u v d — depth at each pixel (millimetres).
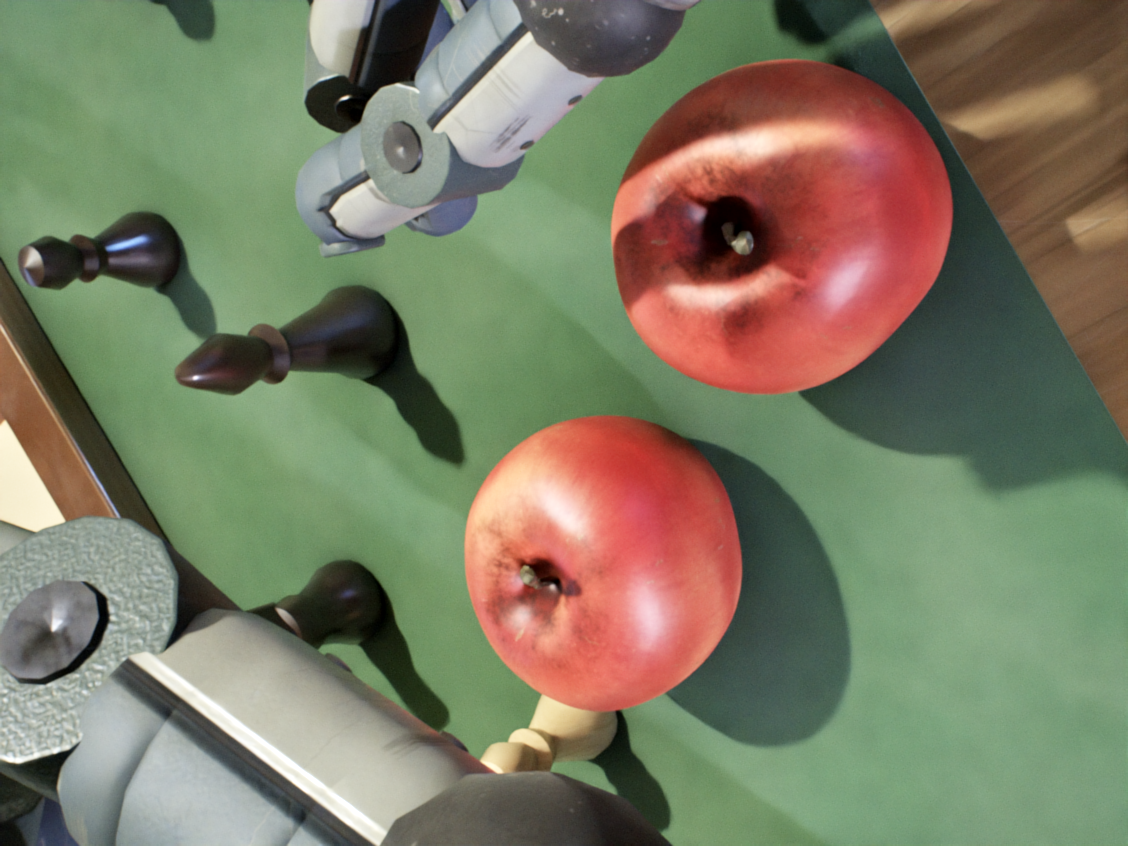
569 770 379
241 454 412
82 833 77
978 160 275
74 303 434
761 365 255
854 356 260
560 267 333
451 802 69
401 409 374
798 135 238
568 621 292
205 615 82
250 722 74
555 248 333
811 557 319
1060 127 265
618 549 283
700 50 298
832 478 311
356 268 368
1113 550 282
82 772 76
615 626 286
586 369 338
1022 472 287
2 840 90
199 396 415
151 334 419
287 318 386
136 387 429
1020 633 298
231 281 394
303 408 393
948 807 319
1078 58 259
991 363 284
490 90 170
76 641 80
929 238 248
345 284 371
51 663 79
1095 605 287
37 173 425
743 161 243
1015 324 279
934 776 319
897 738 321
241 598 431
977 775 313
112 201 411
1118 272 267
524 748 340
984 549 296
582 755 358
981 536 296
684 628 292
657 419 331
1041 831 308
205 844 71
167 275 401
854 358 261
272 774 72
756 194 244
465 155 179
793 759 338
